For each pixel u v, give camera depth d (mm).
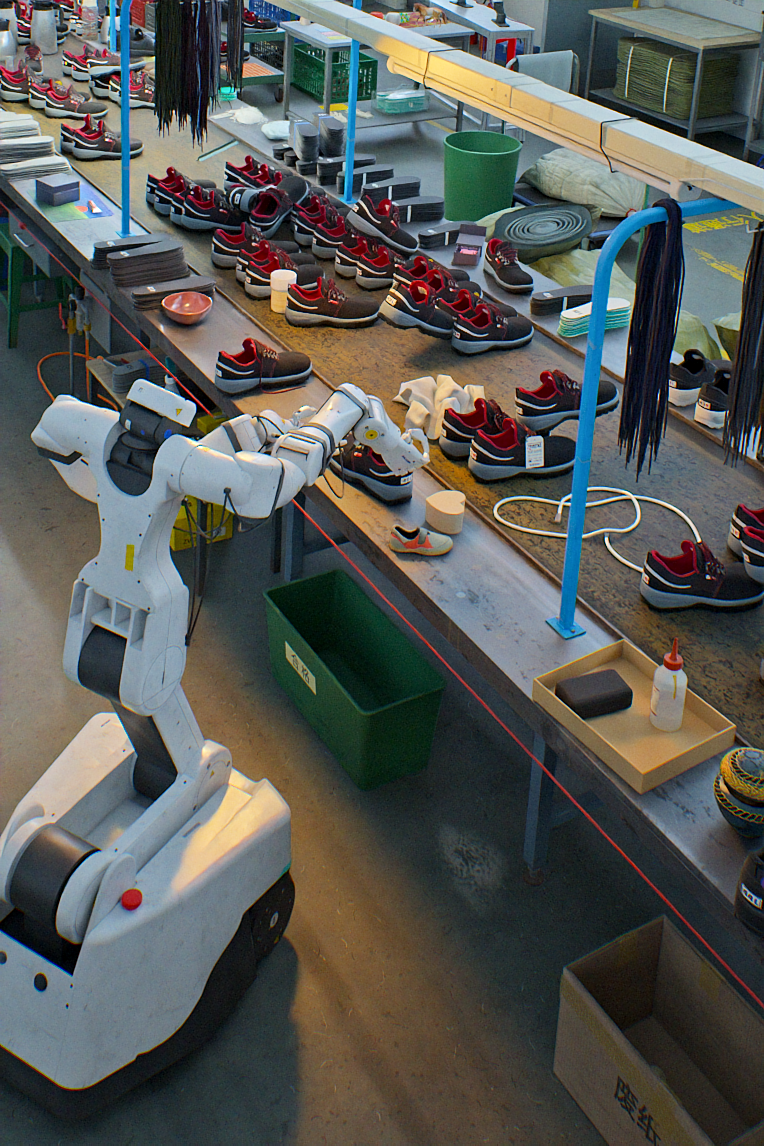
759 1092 2799
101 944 2721
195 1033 2865
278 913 3132
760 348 3093
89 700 3885
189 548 4581
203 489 2648
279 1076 2887
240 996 2975
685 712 2829
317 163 5790
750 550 3101
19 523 4677
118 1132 2769
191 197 5188
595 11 9522
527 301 4747
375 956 3158
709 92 9111
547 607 3133
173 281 4605
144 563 2758
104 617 2825
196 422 4638
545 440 3687
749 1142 2552
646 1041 2996
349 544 4644
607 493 3601
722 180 2886
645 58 9257
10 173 5642
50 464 5037
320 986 3081
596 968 2891
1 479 4930
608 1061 2757
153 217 5341
